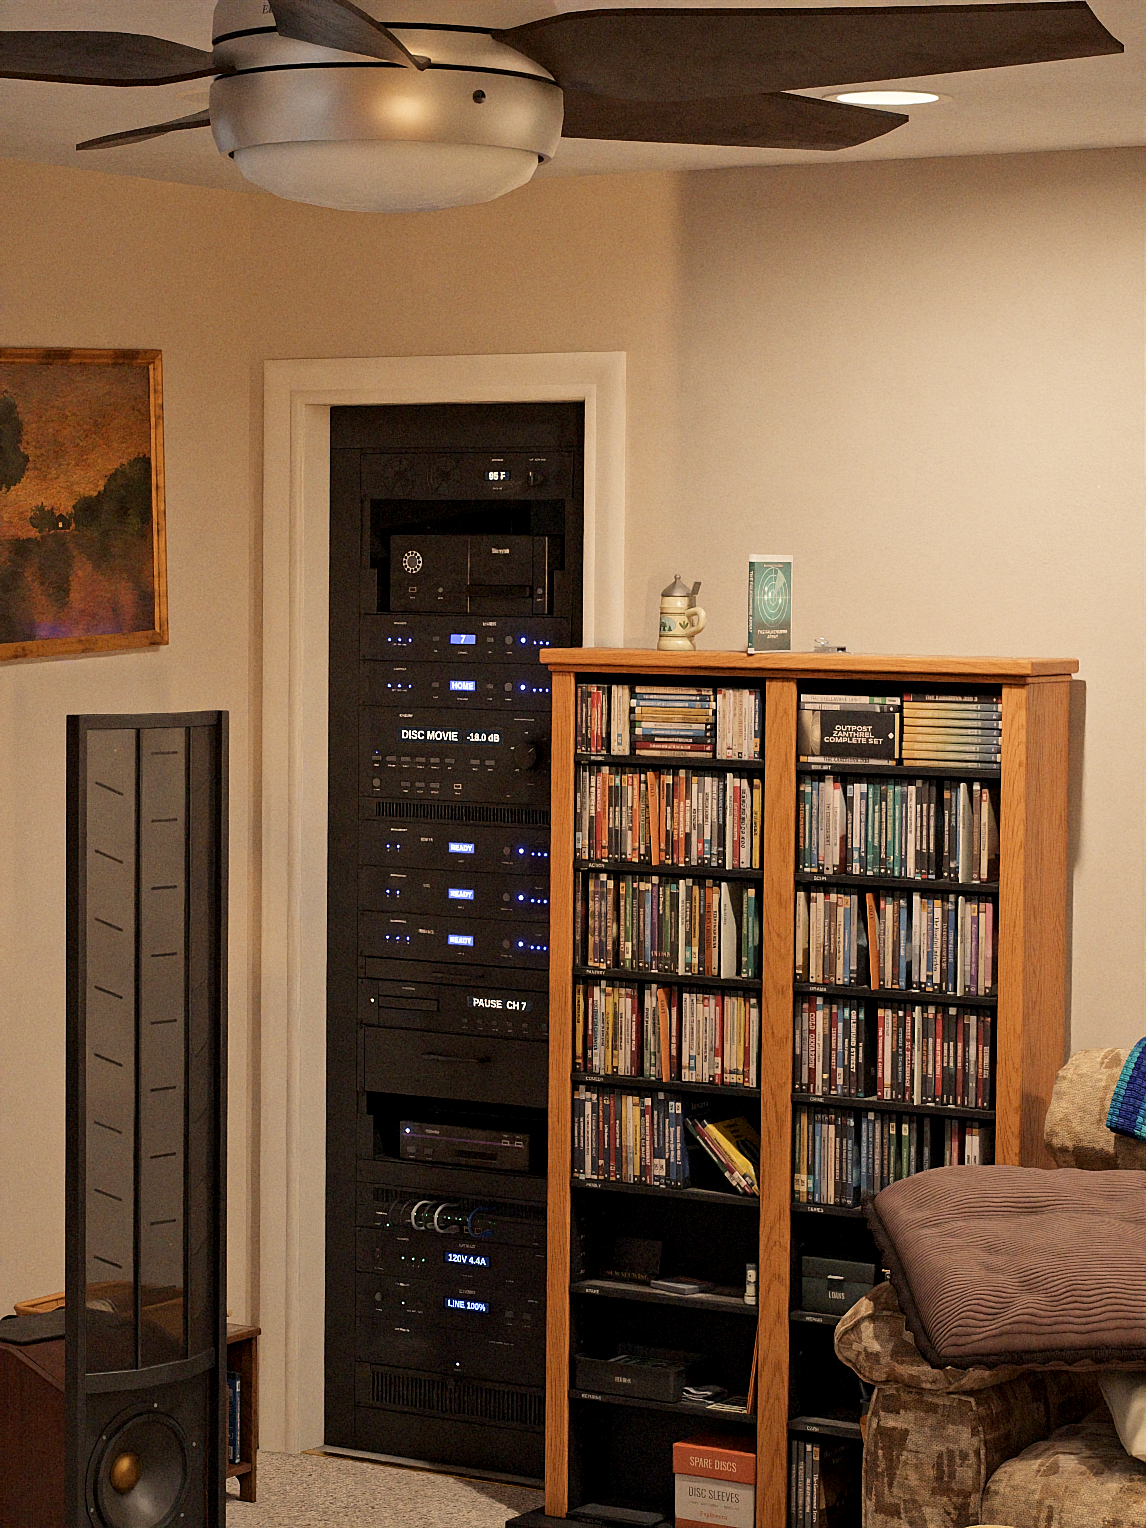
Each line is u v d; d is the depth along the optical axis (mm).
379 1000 7366
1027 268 6499
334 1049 7433
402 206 3314
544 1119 7366
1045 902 6402
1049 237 6475
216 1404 6346
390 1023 7358
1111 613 6443
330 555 7390
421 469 7267
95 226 6954
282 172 3251
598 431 6951
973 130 6171
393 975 7347
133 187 7045
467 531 7745
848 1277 6551
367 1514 6949
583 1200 6864
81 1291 6102
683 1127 6709
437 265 7133
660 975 6702
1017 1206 5726
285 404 7317
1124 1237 5602
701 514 6856
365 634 7351
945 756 6400
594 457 6958
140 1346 6168
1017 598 6534
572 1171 6828
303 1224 7402
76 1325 6102
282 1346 7415
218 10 3277
